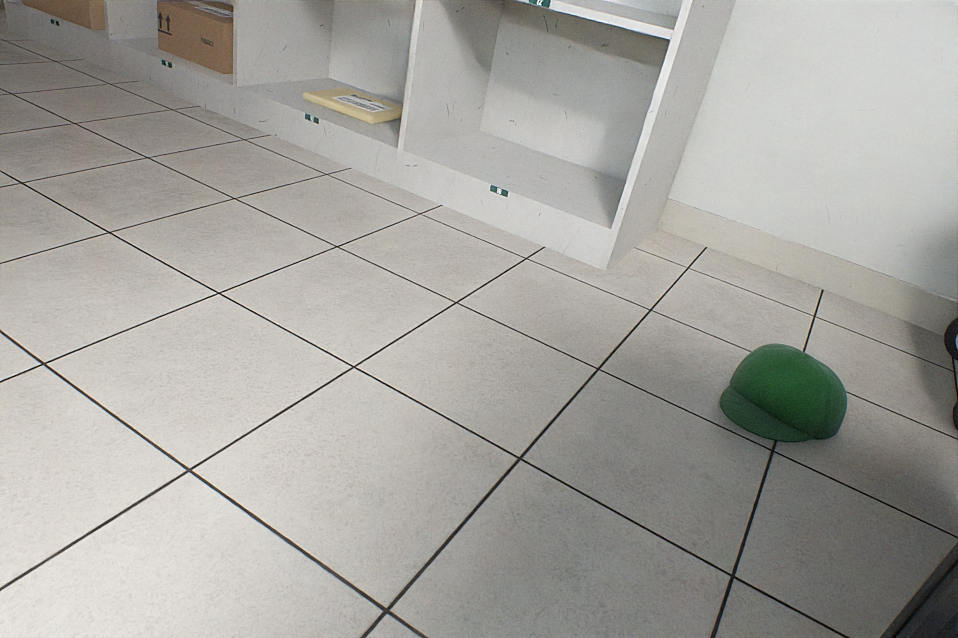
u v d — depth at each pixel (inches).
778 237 65.89
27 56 85.54
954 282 59.68
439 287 51.53
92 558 26.48
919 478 41.30
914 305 61.64
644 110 68.18
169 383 36.38
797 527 35.54
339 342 42.64
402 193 67.42
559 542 31.69
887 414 47.30
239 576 27.08
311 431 35.13
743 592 31.07
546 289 54.61
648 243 67.81
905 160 58.42
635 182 55.93
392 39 80.61
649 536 33.09
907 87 56.46
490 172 65.87
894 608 31.76
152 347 38.79
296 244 53.38
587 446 38.19
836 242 63.73
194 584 26.39
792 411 42.03
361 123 72.20
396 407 38.06
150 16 87.95
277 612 26.03
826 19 57.80
